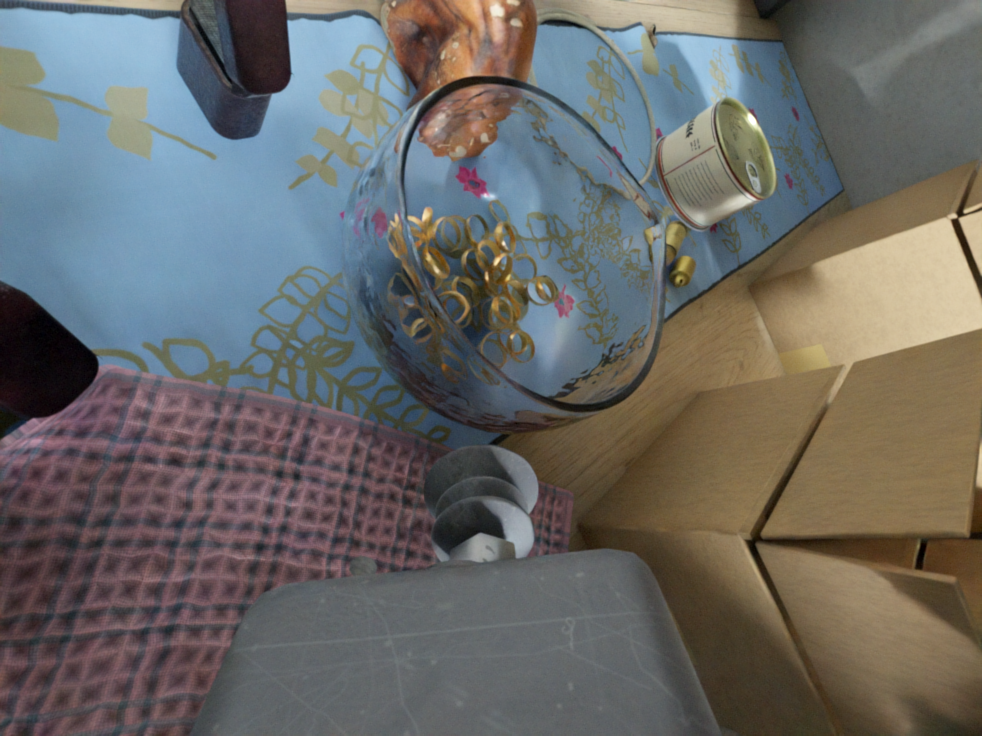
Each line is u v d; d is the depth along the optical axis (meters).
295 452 0.227
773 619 0.242
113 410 0.190
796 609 0.229
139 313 0.205
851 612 0.205
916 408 0.252
